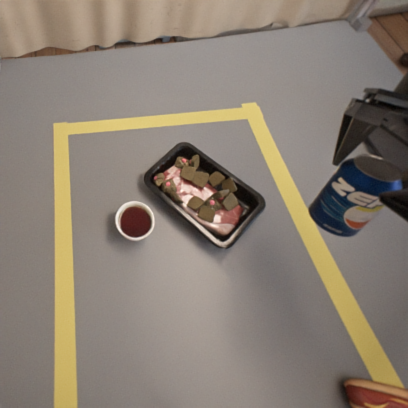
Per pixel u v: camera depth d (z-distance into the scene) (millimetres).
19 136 926
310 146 870
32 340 666
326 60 1024
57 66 1068
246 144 881
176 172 814
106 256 741
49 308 693
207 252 738
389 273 712
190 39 2194
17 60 1089
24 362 650
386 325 667
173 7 1035
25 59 1090
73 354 651
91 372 636
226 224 746
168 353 646
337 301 686
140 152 881
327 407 608
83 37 1072
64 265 735
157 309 683
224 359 640
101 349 653
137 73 1037
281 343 652
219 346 650
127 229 730
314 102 944
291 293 694
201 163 835
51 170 863
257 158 857
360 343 652
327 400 613
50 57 1091
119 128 926
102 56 1084
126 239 759
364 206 486
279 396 615
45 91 1012
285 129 901
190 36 1106
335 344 651
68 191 828
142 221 738
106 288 707
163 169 831
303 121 912
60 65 1070
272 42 1077
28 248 758
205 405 609
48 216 796
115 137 910
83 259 740
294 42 1071
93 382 629
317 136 885
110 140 906
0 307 699
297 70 1009
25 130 936
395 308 681
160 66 1048
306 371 631
